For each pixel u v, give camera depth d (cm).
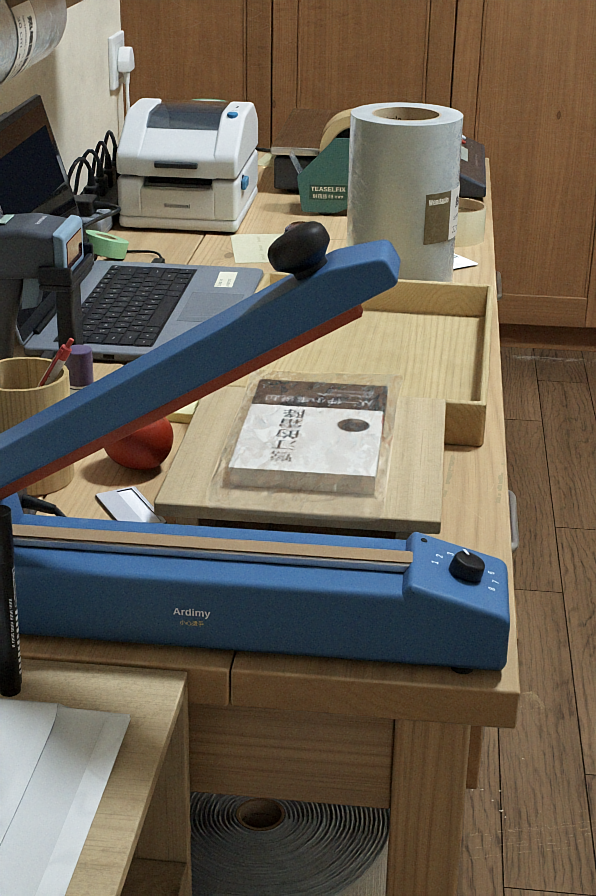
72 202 174.4
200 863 126.2
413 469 112.5
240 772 105.8
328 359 149.9
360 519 105.2
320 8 340.9
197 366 91.2
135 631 98.3
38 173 164.6
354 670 97.3
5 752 86.8
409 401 125.3
